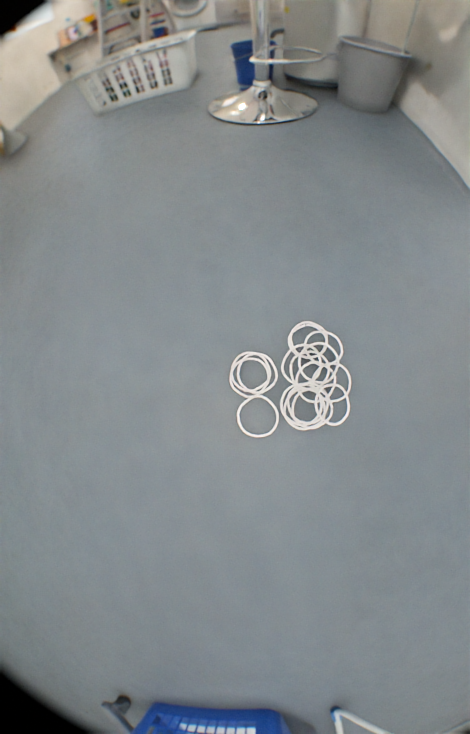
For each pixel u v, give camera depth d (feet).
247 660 0.886
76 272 1.549
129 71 2.052
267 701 0.750
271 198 1.711
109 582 1.002
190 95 2.367
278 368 1.374
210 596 1.026
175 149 1.933
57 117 2.690
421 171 1.894
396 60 1.470
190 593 1.025
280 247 1.584
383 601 1.011
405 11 1.136
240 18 5.333
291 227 1.632
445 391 1.344
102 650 0.804
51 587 0.924
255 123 2.027
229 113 2.042
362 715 0.651
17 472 1.145
